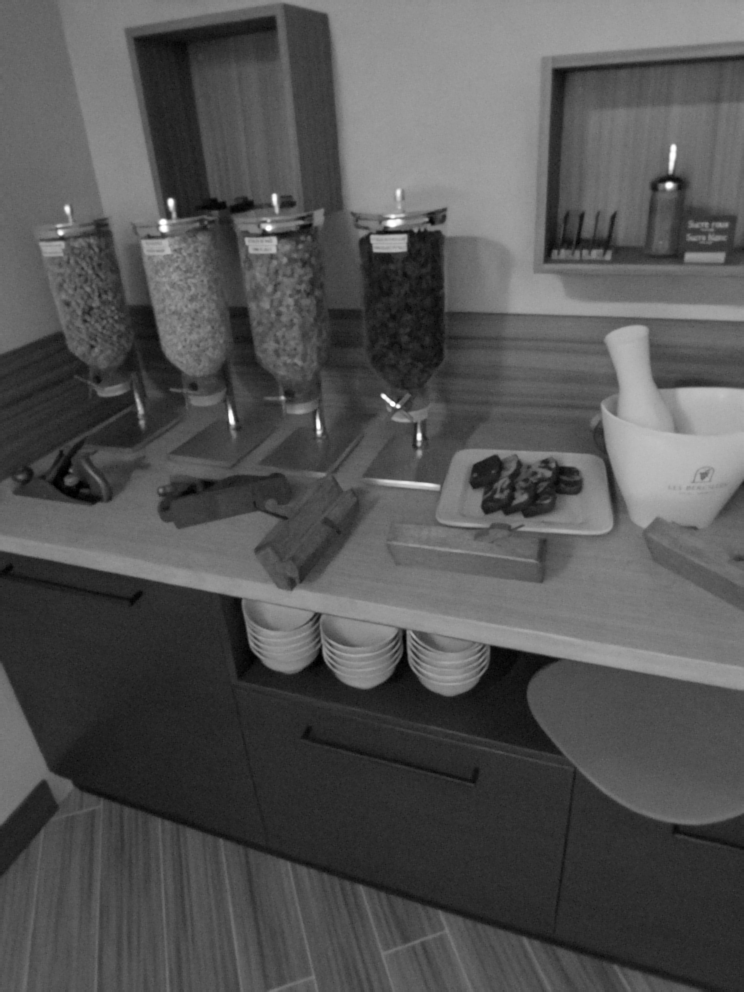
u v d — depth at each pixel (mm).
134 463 1584
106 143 1668
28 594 1431
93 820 1805
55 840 1758
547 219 1243
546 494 1240
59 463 1405
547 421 1589
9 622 1512
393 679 1291
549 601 1039
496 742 1145
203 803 1587
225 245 1687
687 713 1161
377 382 1698
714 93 1190
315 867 1640
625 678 1244
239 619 1292
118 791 1711
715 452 1054
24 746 1718
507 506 1235
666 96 1217
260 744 1389
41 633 1485
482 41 1289
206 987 1425
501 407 1614
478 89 1331
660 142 1255
